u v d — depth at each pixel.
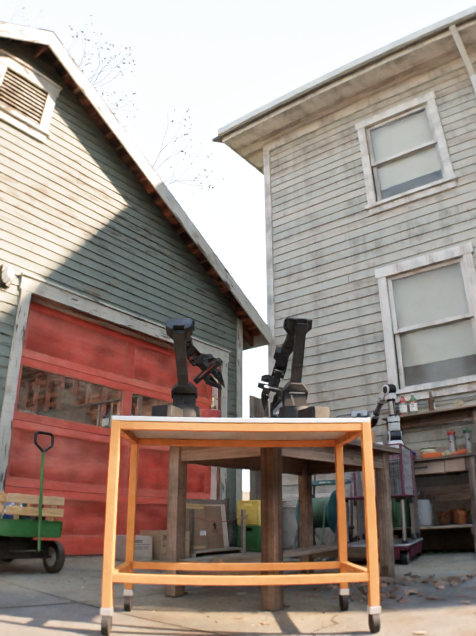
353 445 2.755
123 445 4.753
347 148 6.723
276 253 6.941
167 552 2.393
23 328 4.053
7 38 4.476
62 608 1.869
